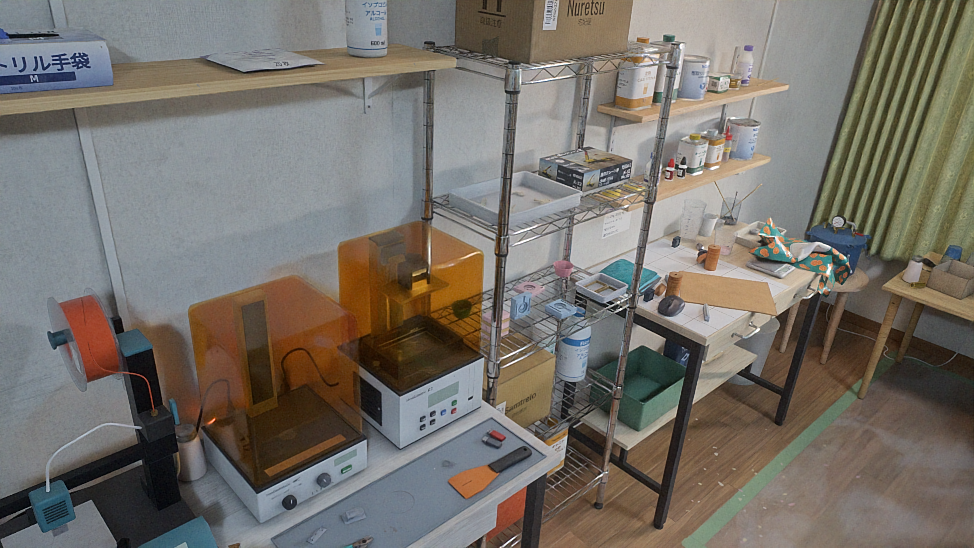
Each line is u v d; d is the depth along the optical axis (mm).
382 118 1520
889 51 3088
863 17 3078
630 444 2294
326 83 1396
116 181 1193
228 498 1324
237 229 1380
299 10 1304
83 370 1062
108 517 1199
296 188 1437
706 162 2372
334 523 1280
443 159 1686
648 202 1859
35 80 920
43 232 1145
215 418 1295
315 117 1407
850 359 3300
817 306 2568
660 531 2285
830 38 2928
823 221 3506
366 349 1454
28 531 1126
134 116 1175
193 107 1235
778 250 2337
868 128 3258
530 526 1561
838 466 2619
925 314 3348
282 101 1346
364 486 1364
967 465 2668
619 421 2399
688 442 2693
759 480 2526
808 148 3199
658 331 2066
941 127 3040
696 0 2167
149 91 988
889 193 3202
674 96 2066
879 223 3267
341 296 1624
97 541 1114
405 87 1532
